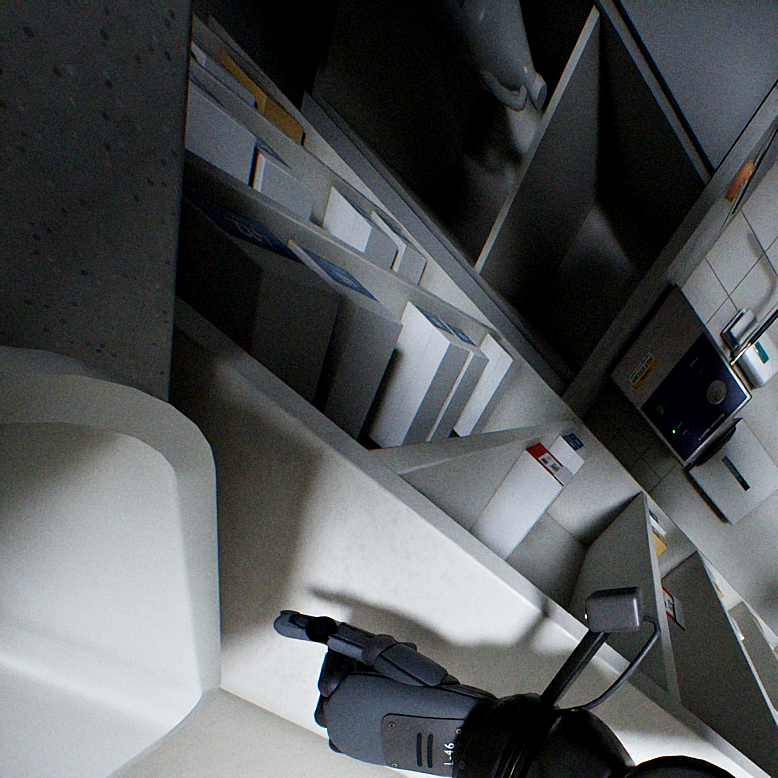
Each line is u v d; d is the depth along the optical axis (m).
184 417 0.059
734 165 0.705
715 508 1.687
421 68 0.836
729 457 1.442
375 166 0.770
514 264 0.975
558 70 0.929
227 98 0.431
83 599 0.095
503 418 0.952
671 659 0.346
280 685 0.282
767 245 1.160
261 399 0.159
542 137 0.740
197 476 0.068
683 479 1.622
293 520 0.194
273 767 0.294
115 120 0.084
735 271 1.202
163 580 0.086
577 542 1.127
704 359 1.054
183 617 0.096
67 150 0.082
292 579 0.218
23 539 0.080
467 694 0.165
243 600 0.232
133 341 0.114
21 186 0.080
